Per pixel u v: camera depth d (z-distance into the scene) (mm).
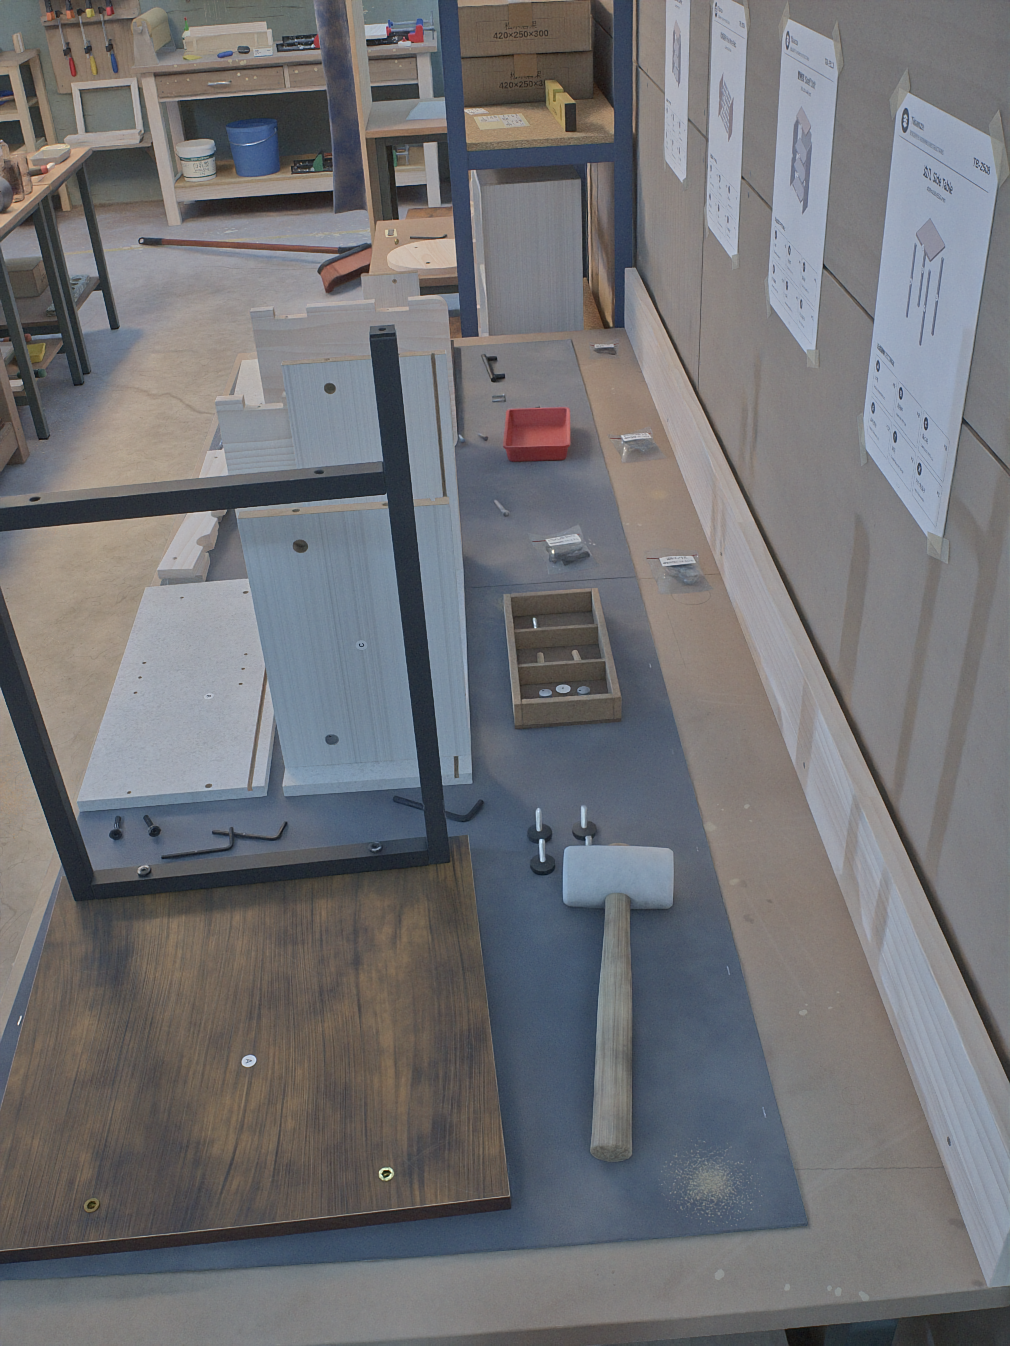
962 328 856
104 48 6528
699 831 1237
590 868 1124
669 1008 1055
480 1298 855
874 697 1125
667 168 2018
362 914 1139
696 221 1805
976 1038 871
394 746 1319
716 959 1098
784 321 1343
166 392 4509
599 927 1137
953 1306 851
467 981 1067
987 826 879
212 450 2067
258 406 1588
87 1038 1033
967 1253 862
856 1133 948
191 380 4596
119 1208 900
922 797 1013
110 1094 985
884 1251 867
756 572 1436
